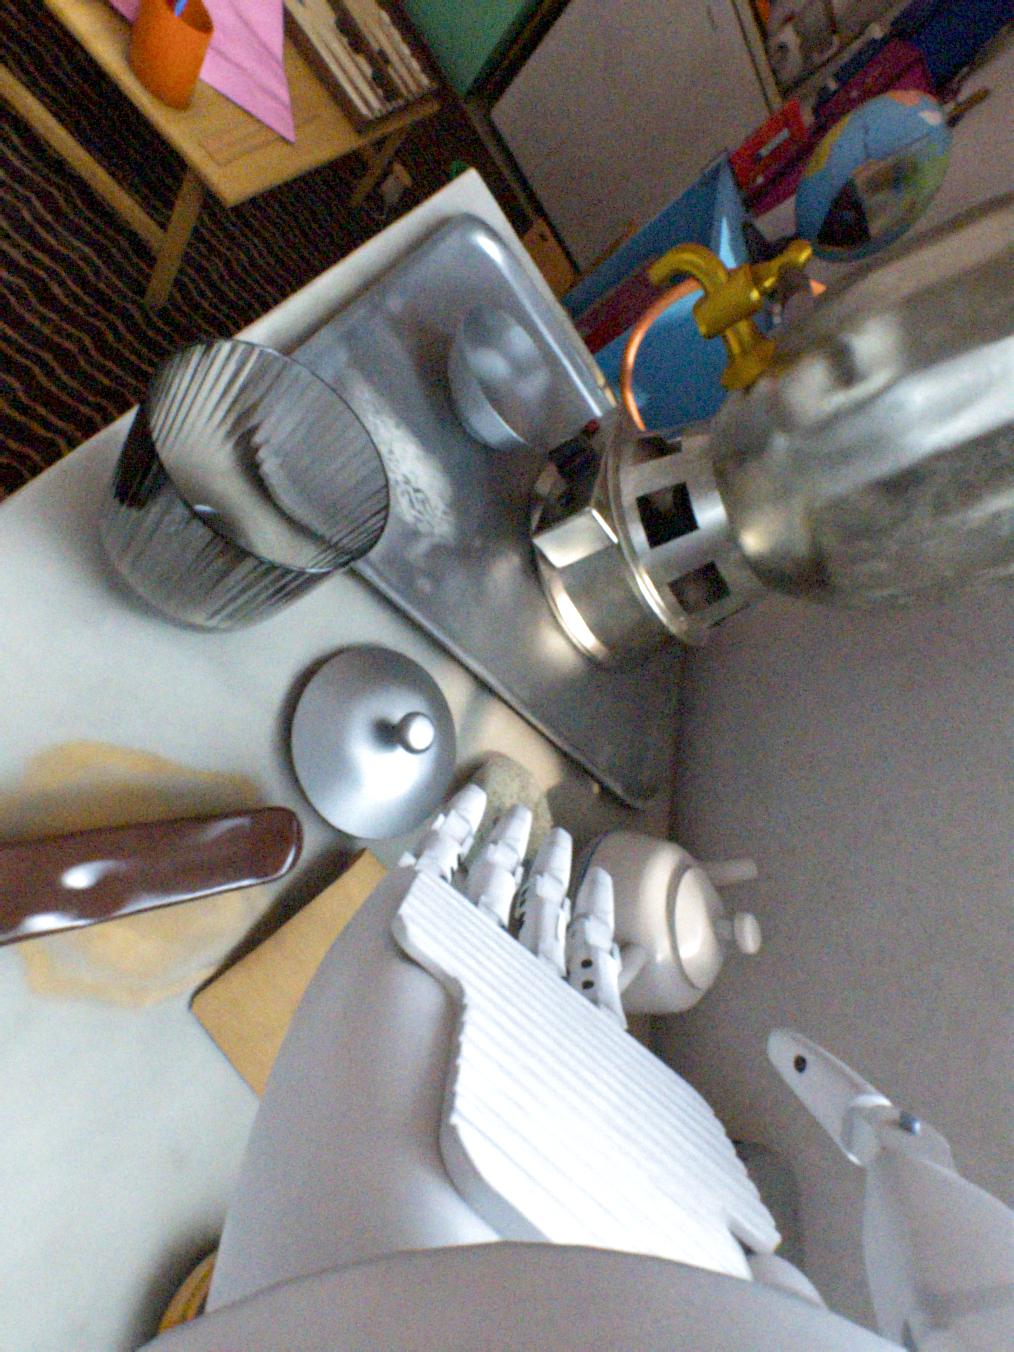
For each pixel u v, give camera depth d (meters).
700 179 1.043
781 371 0.288
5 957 0.157
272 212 1.099
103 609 0.196
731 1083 0.349
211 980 0.194
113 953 0.175
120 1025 0.172
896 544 0.272
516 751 0.346
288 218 1.128
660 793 0.441
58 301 0.763
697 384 0.729
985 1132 0.269
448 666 0.319
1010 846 0.328
